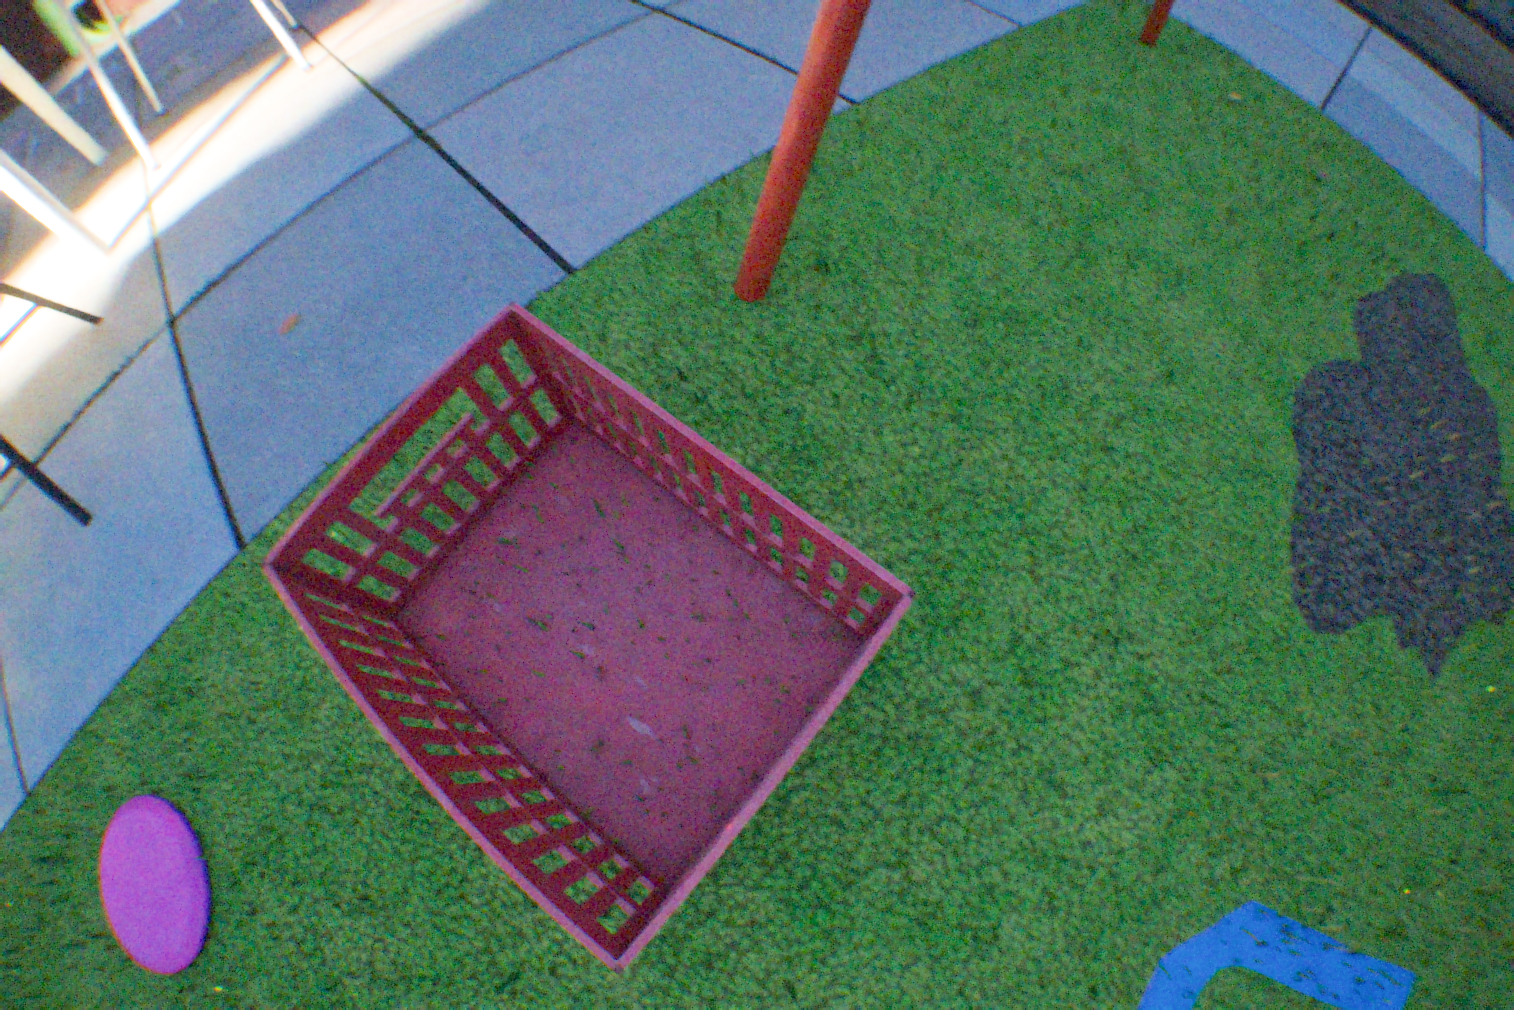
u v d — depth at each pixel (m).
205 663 0.533
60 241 0.869
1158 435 0.653
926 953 0.453
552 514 0.608
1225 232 0.802
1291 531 0.606
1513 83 1.177
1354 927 0.426
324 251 0.774
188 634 0.545
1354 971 0.406
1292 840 0.472
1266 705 0.530
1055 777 0.512
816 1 1.045
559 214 0.782
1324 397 0.683
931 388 0.671
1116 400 0.670
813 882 0.480
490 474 0.627
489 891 0.467
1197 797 0.498
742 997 0.438
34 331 0.757
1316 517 0.613
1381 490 0.629
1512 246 0.905
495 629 0.561
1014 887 0.474
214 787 0.481
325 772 0.499
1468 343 0.751
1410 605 0.566
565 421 0.636
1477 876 0.424
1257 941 0.417
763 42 0.968
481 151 0.849
